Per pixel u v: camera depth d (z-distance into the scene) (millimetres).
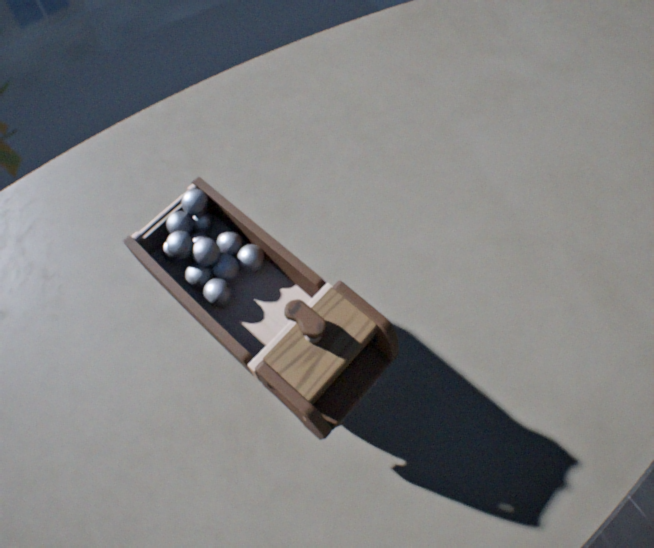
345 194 959
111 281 866
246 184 967
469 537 669
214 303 629
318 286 604
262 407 768
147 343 813
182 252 623
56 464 709
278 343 525
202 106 1070
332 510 694
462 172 992
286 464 726
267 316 651
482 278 878
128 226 921
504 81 1138
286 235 914
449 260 894
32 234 912
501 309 850
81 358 797
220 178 974
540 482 705
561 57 1209
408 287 868
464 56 1178
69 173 984
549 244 915
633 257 905
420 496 702
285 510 693
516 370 797
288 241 908
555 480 705
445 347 817
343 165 992
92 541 655
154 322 831
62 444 726
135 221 926
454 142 1030
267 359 517
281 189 962
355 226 925
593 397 770
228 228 713
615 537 468
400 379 791
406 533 675
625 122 1098
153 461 722
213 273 653
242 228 661
